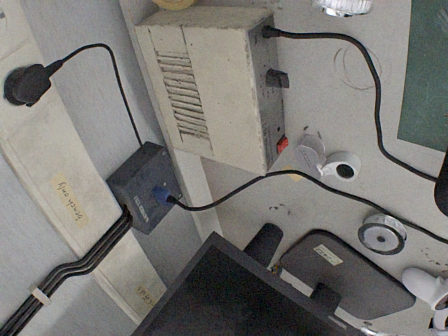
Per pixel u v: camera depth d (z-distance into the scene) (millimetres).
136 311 584
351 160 409
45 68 300
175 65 389
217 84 373
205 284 502
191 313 474
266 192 574
